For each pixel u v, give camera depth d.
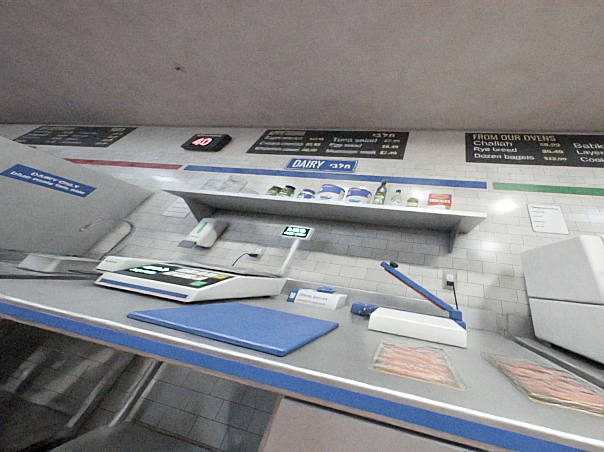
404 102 1.528
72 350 0.958
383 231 1.186
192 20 1.198
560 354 0.604
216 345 0.316
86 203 1.265
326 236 1.202
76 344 0.972
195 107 1.908
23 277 0.599
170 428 0.763
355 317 0.700
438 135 1.697
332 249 1.147
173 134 2.133
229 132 2.050
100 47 1.452
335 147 1.725
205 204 1.345
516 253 1.036
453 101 1.461
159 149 1.980
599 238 0.598
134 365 0.897
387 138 1.732
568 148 1.457
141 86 1.753
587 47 1.052
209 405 0.792
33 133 2.467
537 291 0.771
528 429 0.230
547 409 0.272
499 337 0.728
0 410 0.767
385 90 1.455
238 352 0.304
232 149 1.861
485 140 1.596
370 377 0.287
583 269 0.582
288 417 0.257
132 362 0.905
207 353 0.304
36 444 0.671
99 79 1.745
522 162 1.417
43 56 1.599
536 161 1.410
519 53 1.121
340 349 0.378
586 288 0.563
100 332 0.336
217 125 2.122
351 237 1.182
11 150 1.013
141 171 1.775
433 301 0.769
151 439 0.699
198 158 1.812
